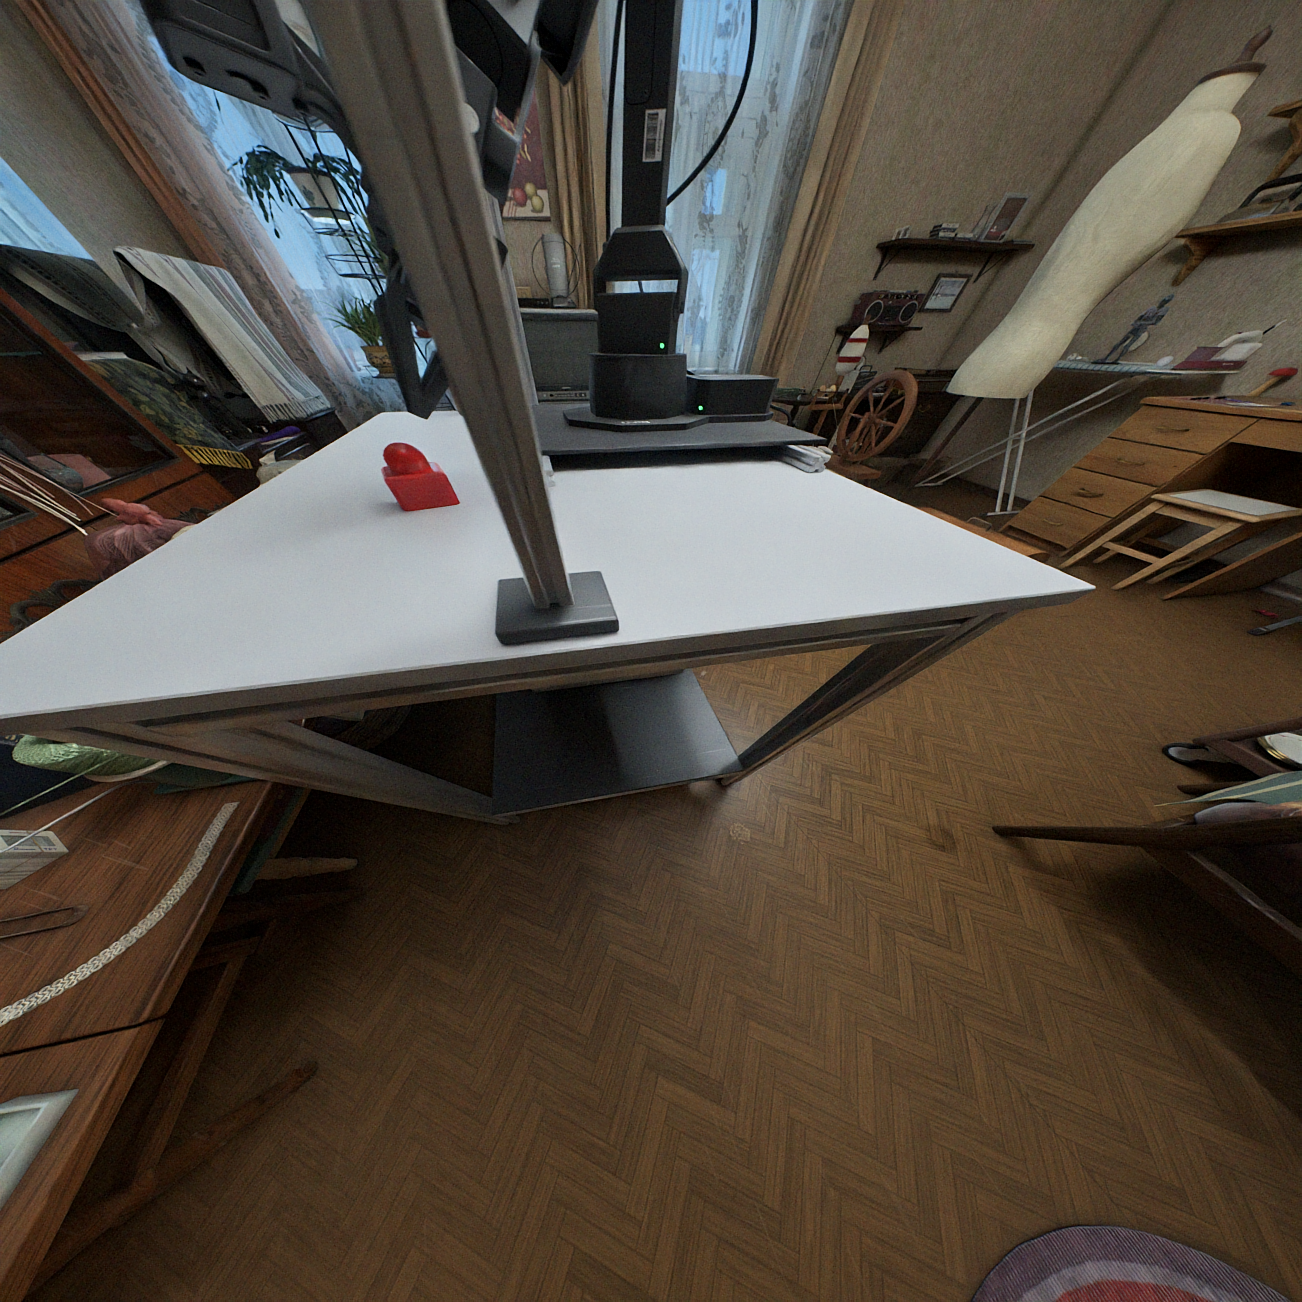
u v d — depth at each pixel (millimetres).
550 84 1334
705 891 709
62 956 307
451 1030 567
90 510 754
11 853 335
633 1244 434
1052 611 1436
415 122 60
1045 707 1064
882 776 896
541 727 764
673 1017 578
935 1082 529
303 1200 455
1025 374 1187
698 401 460
